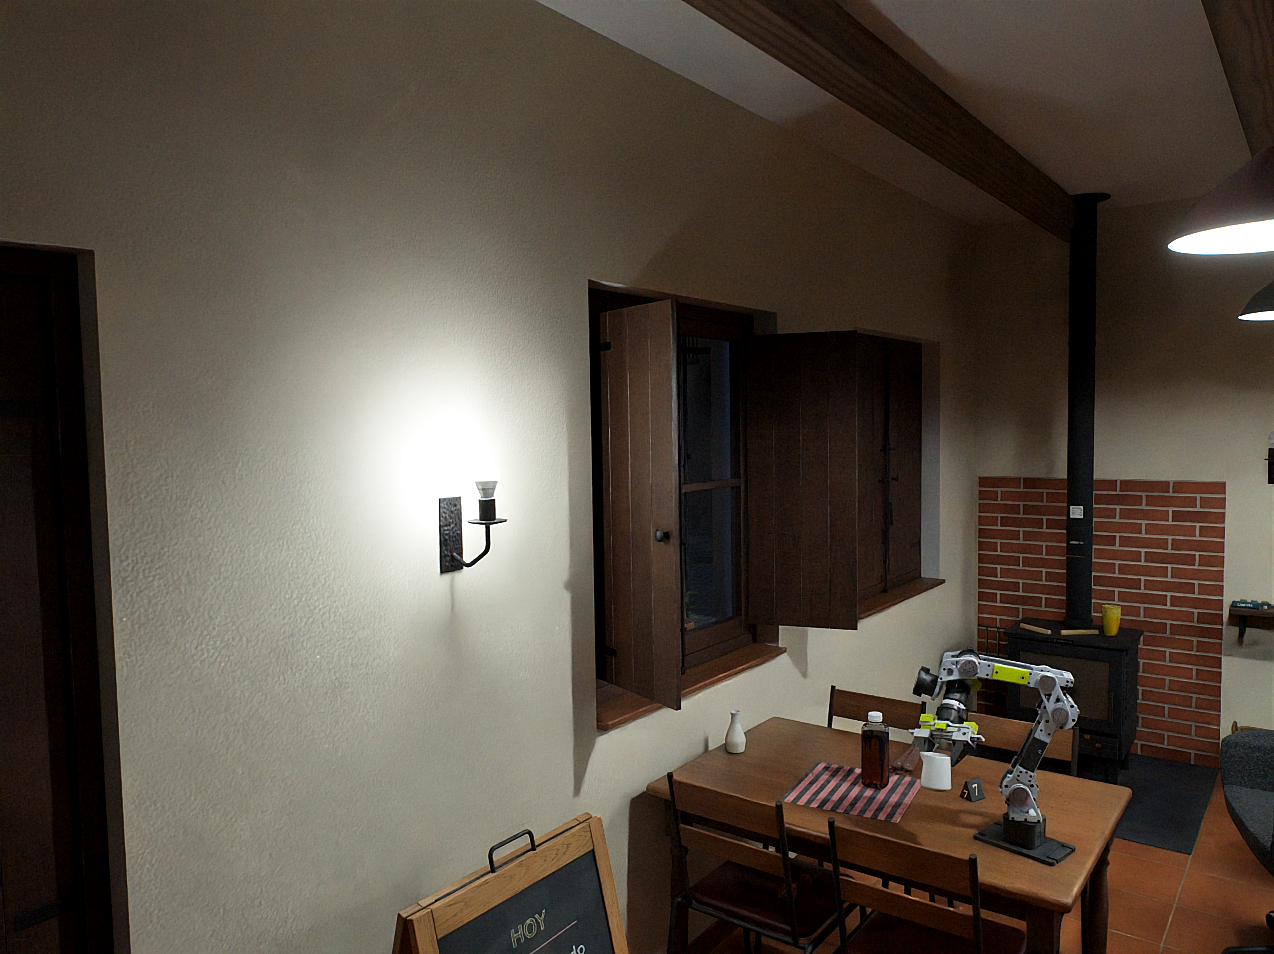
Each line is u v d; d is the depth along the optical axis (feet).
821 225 12.319
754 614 11.458
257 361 5.929
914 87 9.452
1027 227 16.988
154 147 5.380
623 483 8.561
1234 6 7.078
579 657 8.551
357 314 6.526
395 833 6.901
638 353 8.261
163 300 5.444
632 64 8.973
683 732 9.964
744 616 11.586
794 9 7.359
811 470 11.092
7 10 4.768
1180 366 15.640
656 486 8.131
